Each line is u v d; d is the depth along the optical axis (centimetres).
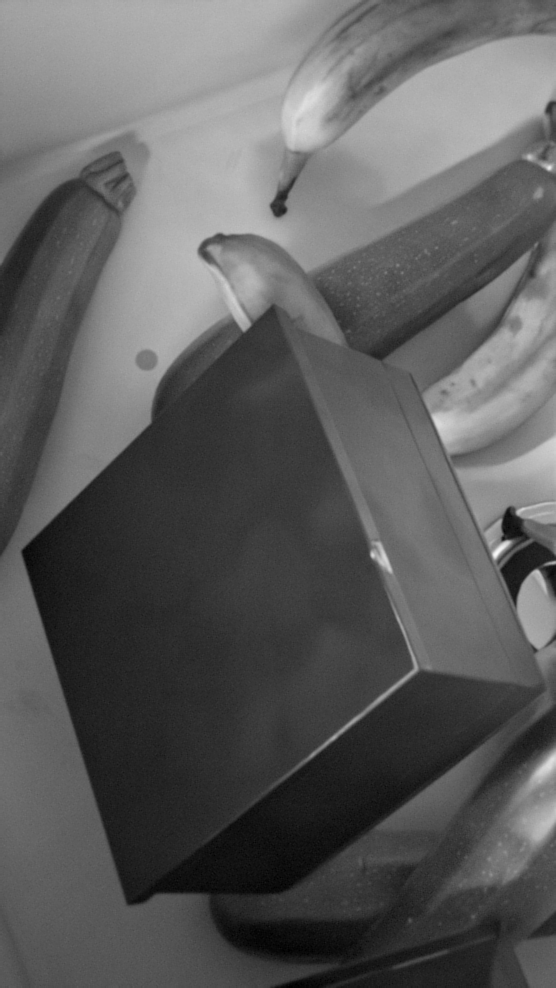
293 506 76.3
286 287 83.9
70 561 84.3
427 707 74.3
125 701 80.7
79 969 87.4
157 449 81.9
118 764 80.3
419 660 71.3
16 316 89.0
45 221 90.5
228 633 77.5
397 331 89.5
